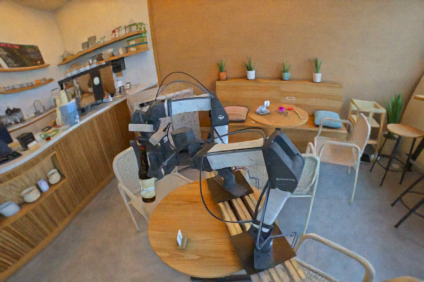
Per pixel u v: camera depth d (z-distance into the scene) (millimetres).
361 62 2048
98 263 1353
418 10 1637
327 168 2216
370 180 1846
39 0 2793
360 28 1854
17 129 2567
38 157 1441
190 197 1036
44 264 1309
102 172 2344
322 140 1963
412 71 1858
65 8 3106
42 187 1540
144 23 2833
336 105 2364
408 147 1981
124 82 3525
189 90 2245
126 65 3329
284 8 2112
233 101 2880
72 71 1846
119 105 2563
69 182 1828
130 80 3459
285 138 479
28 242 1335
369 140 2092
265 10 2218
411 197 1505
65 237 1579
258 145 472
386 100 2118
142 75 3325
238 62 2723
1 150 1328
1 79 2689
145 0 2606
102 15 2947
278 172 446
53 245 1478
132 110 2094
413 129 1499
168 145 675
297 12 2077
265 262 604
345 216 1529
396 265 1049
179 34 2776
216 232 821
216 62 2827
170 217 921
